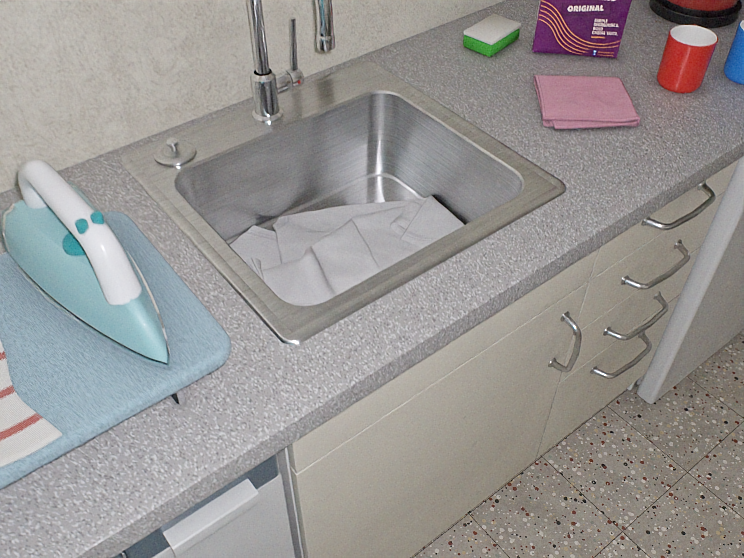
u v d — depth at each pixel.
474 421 1.275
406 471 1.212
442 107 1.270
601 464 1.804
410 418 1.103
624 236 1.220
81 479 0.769
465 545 1.659
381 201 1.363
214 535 0.972
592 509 1.720
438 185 1.315
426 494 1.333
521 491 1.754
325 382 0.857
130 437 0.805
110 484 0.765
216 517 0.896
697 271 1.562
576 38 1.373
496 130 1.227
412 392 1.057
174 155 1.161
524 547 1.655
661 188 1.115
